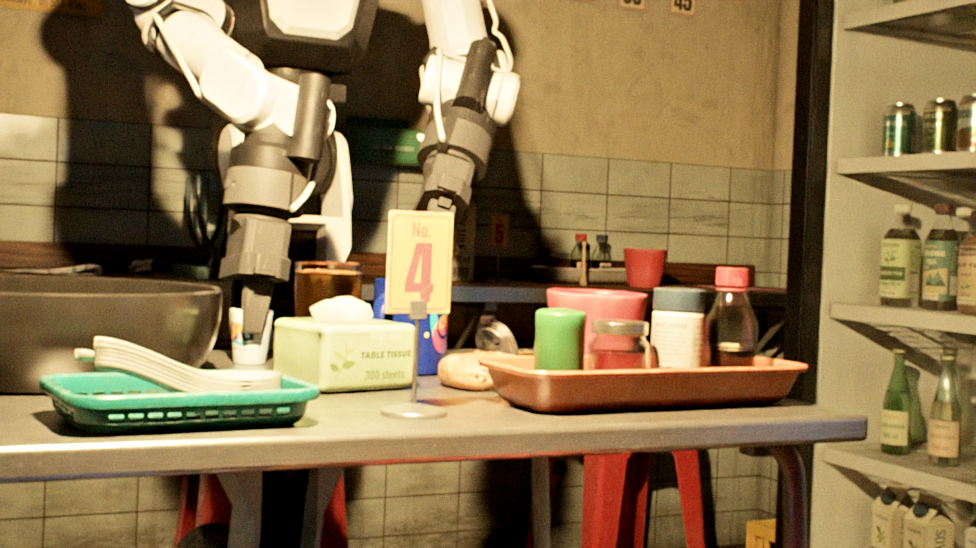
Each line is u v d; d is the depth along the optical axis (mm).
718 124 3351
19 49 2581
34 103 2597
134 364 856
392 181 2949
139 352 857
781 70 3418
